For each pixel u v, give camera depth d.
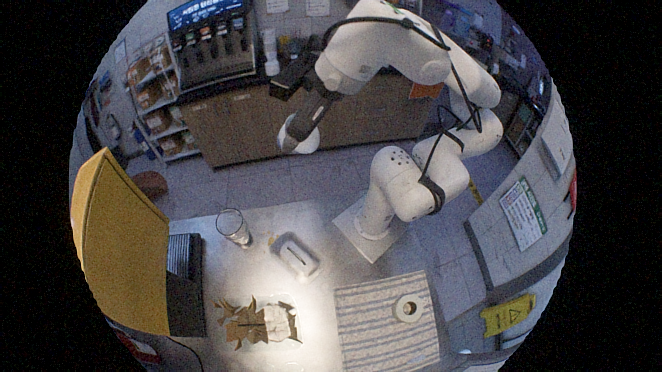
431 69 0.213
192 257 0.580
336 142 1.988
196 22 0.925
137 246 0.306
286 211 0.723
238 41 1.223
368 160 2.059
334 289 0.569
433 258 1.477
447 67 0.212
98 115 1.307
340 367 0.431
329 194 1.834
